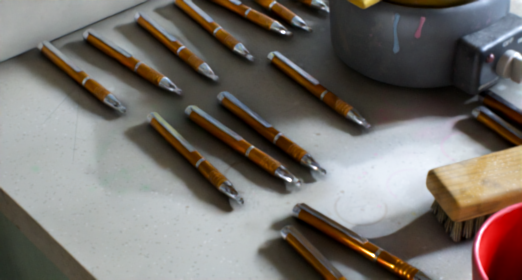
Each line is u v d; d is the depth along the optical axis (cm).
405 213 82.3
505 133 88.7
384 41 91.7
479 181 78.8
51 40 101.3
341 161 87.3
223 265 77.9
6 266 95.2
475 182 78.7
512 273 71.2
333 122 91.4
